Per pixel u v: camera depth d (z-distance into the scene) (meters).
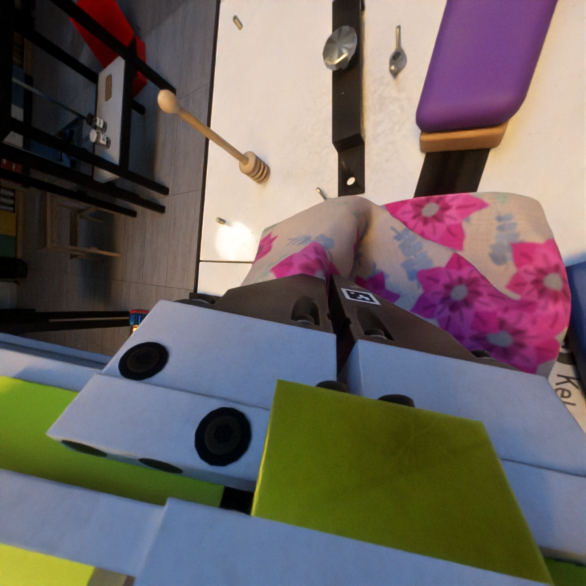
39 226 1.682
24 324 1.152
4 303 3.711
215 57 0.288
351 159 0.196
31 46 3.297
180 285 1.574
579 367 0.125
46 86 3.017
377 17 0.188
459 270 0.147
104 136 1.423
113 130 1.435
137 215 1.859
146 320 0.051
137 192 1.859
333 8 0.189
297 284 0.091
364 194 0.193
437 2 0.167
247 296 0.071
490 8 0.120
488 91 0.121
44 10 3.057
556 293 0.117
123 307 1.977
